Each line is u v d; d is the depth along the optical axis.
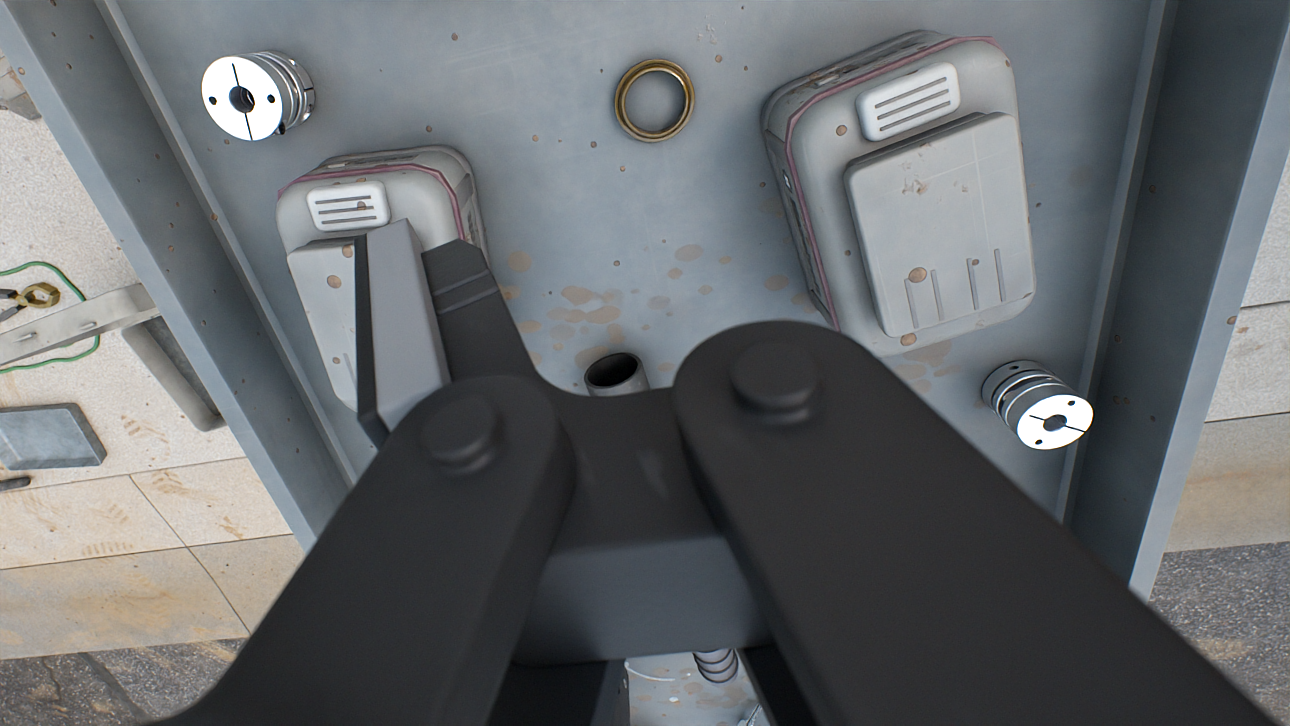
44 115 0.220
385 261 0.062
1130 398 0.270
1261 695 1.629
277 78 0.228
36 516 1.606
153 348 1.290
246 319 0.293
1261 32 0.189
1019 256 0.201
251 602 1.740
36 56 0.211
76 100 0.223
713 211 0.266
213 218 0.281
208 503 1.541
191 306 0.260
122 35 0.247
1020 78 0.234
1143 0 0.219
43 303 1.261
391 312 0.053
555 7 0.233
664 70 0.233
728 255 0.276
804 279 0.279
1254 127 0.196
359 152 0.265
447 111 0.254
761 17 0.230
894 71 0.196
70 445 1.467
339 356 0.238
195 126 0.264
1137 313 0.257
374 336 0.051
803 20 0.229
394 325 0.051
